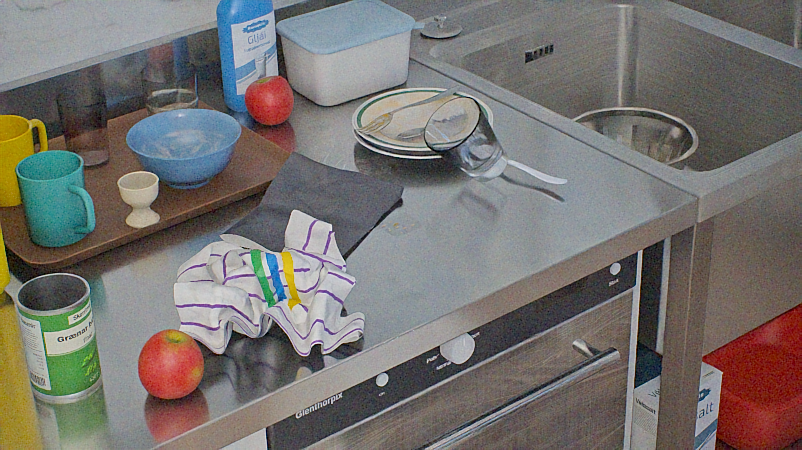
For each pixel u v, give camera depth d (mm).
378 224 1884
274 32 2163
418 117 2107
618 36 2571
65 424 1541
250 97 2107
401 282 1764
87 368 1577
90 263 1818
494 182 1973
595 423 2108
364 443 1817
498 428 1972
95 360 1588
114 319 1709
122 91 2141
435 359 1834
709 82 2460
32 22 2037
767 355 2747
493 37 2432
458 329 1727
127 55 2124
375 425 1817
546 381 1918
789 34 2874
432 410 1873
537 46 2470
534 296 1791
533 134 2093
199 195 1951
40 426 1539
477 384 1910
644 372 2716
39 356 1554
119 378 1609
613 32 2566
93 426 1537
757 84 2381
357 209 1901
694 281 2012
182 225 1894
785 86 2337
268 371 1614
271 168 2012
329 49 2125
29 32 2040
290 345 1656
